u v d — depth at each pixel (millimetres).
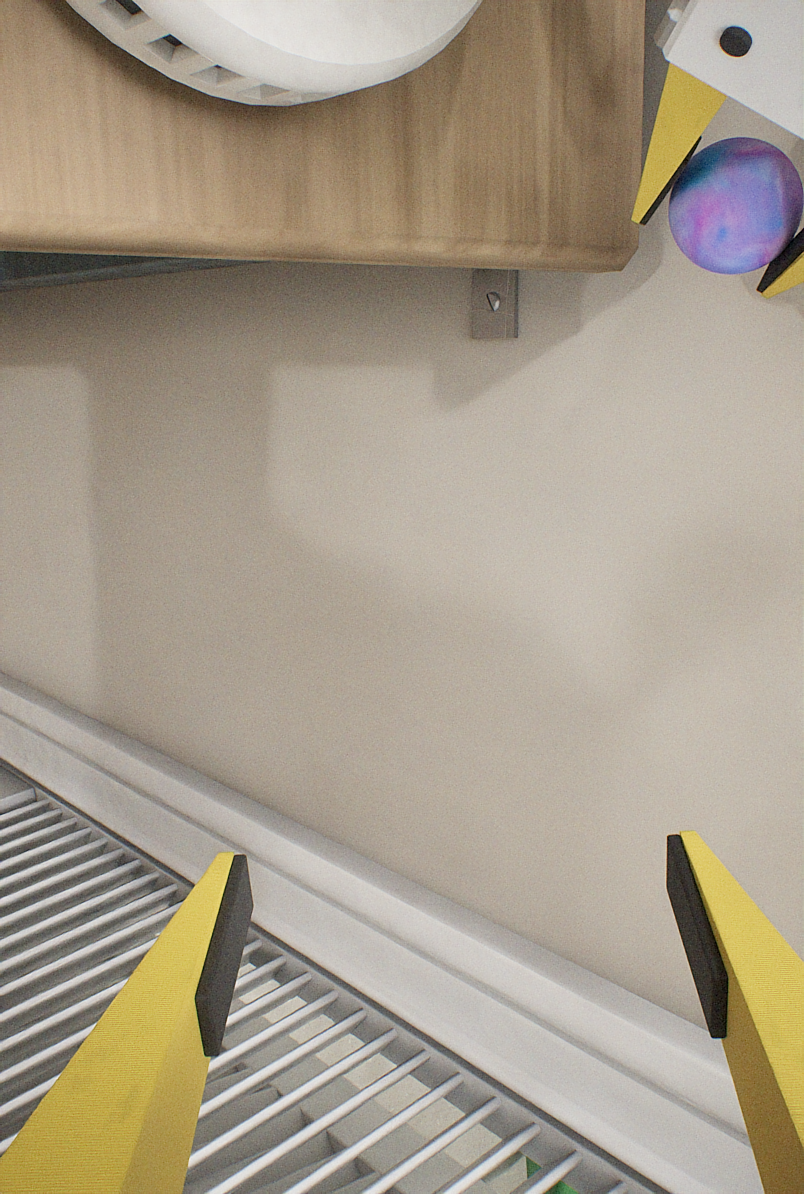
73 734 808
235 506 638
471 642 508
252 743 660
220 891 170
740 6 218
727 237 312
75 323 754
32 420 826
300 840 613
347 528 564
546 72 347
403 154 317
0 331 847
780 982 141
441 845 544
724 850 421
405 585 537
